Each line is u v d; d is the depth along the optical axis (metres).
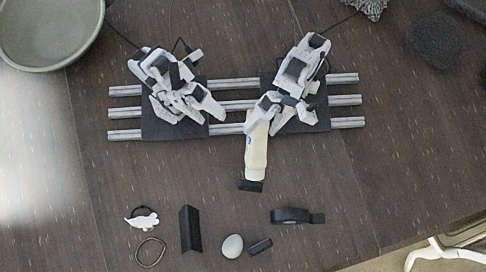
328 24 1.399
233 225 1.250
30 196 1.276
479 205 1.250
